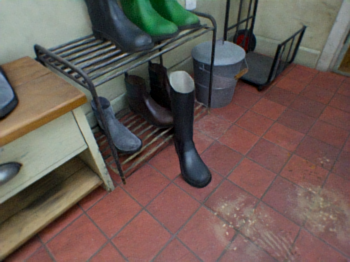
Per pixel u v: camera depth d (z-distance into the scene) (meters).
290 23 1.550
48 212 0.767
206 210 0.855
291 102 1.321
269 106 1.299
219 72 1.119
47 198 0.805
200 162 0.949
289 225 0.804
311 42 1.526
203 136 1.140
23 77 0.674
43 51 0.725
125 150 0.974
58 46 0.836
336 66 1.506
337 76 1.510
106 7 0.761
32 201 0.799
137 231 0.806
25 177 0.608
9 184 0.584
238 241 0.770
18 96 0.601
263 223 0.812
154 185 0.941
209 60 1.096
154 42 0.840
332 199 0.871
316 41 1.503
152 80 1.187
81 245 0.777
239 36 1.707
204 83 1.197
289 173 0.964
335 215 0.825
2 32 0.728
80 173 0.880
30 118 0.533
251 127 1.176
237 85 1.468
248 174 0.967
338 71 1.514
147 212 0.857
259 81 1.384
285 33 1.605
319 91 1.391
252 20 1.545
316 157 1.022
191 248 0.759
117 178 0.972
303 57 1.595
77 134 0.672
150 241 0.779
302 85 1.444
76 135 0.671
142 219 0.837
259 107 1.295
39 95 0.602
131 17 0.890
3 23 0.720
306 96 1.358
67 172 0.886
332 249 0.744
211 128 1.180
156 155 1.059
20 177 0.598
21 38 0.773
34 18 0.775
